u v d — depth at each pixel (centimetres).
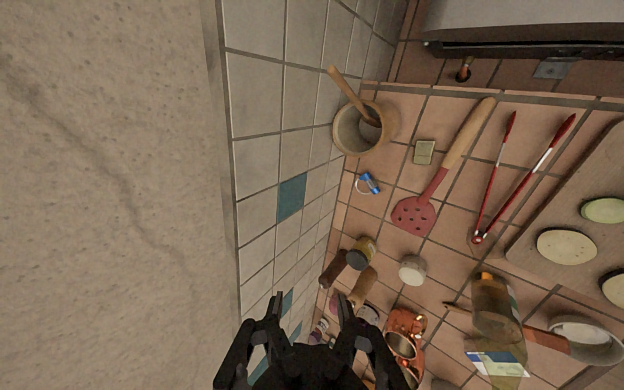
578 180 35.9
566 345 40.4
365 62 50.7
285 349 16.6
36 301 20.3
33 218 18.2
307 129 40.5
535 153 38.9
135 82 20.2
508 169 41.6
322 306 90.9
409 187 53.3
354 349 19.4
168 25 20.8
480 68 53.8
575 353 42.2
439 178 46.2
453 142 43.3
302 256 61.4
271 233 43.1
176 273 31.3
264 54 27.0
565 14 26.0
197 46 23.2
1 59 14.6
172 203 26.9
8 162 16.2
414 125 48.4
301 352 16.9
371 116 45.1
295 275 62.4
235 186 30.7
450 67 56.9
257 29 25.1
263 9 24.9
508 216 43.9
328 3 33.5
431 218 51.9
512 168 41.3
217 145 28.7
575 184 36.2
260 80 27.7
